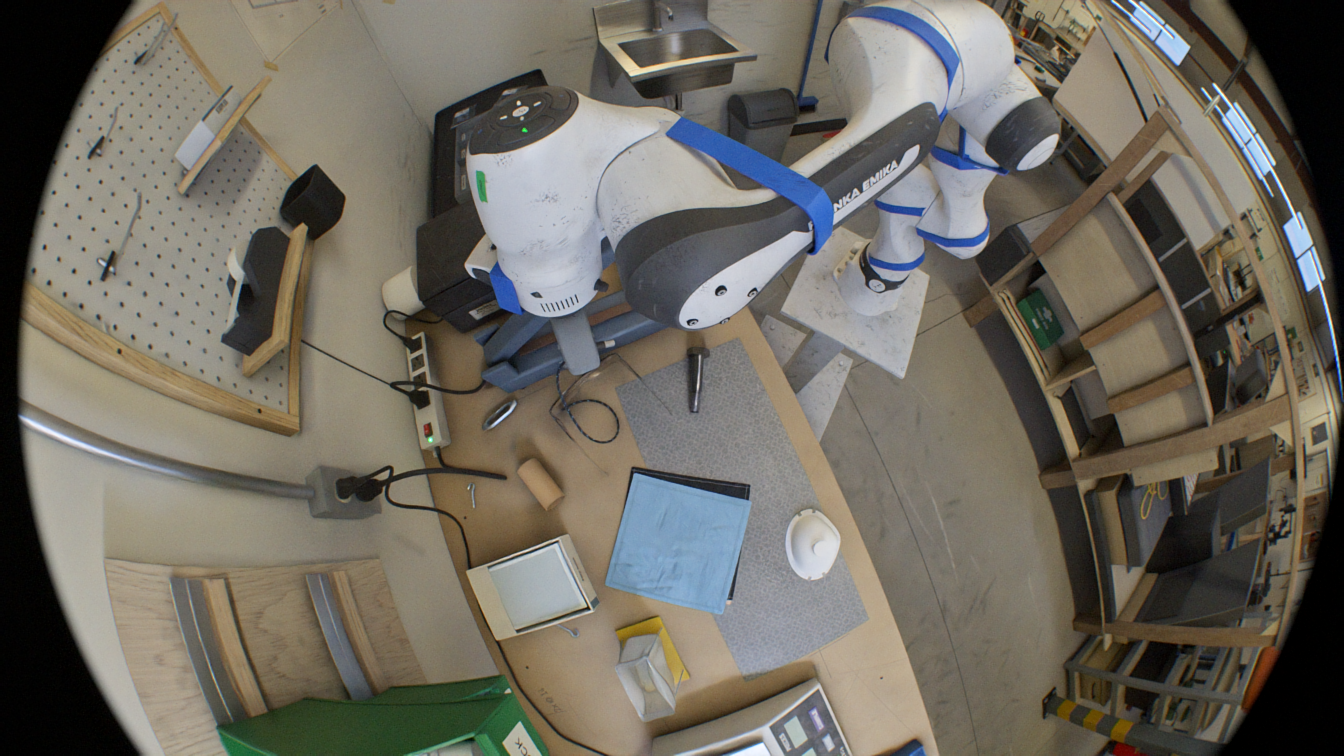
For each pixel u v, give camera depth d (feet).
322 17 1.158
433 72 3.122
